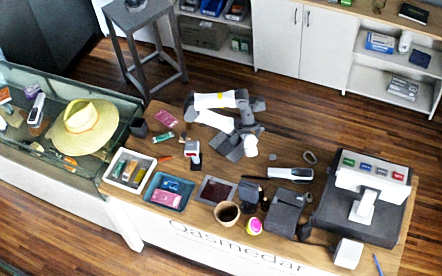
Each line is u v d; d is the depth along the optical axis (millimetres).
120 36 4379
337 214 1990
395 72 3675
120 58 3736
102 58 4223
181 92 3884
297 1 3116
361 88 3628
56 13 3722
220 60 4061
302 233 1959
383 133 3460
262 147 2361
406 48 3232
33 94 2628
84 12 4095
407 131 3448
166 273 2974
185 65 4064
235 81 3901
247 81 3890
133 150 2422
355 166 2094
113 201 2512
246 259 2499
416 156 3307
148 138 2458
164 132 2472
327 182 2090
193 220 2157
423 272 2770
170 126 2489
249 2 3667
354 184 1856
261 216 2137
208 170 2310
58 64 3968
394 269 1905
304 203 2066
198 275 2948
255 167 2296
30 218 3295
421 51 3283
